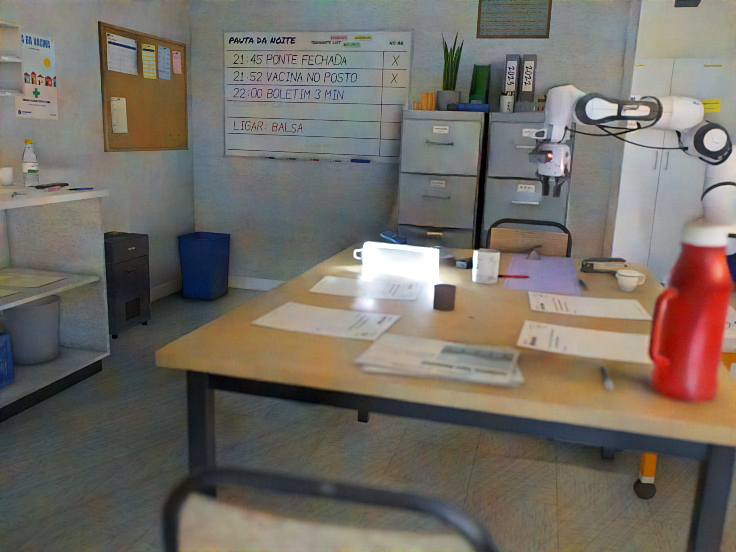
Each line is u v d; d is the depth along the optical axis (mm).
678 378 1134
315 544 696
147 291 3994
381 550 687
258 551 717
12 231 3207
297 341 1388
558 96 2147
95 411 2788
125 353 3508
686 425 1054
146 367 3316
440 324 1551
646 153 5301
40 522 2002
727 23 5130
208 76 4764
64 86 3563
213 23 4675
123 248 3699
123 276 3737
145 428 2648
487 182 3723
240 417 2781
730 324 2223
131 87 4106
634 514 2161
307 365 1248
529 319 1621
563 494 2267
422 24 4299
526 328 1528
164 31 4419
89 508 2085
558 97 2147
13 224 3197
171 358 1289
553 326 1562
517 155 3651
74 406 2830
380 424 2762
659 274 5456
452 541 679
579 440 1164
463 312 1664
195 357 1275
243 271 5002
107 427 2645
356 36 4409
